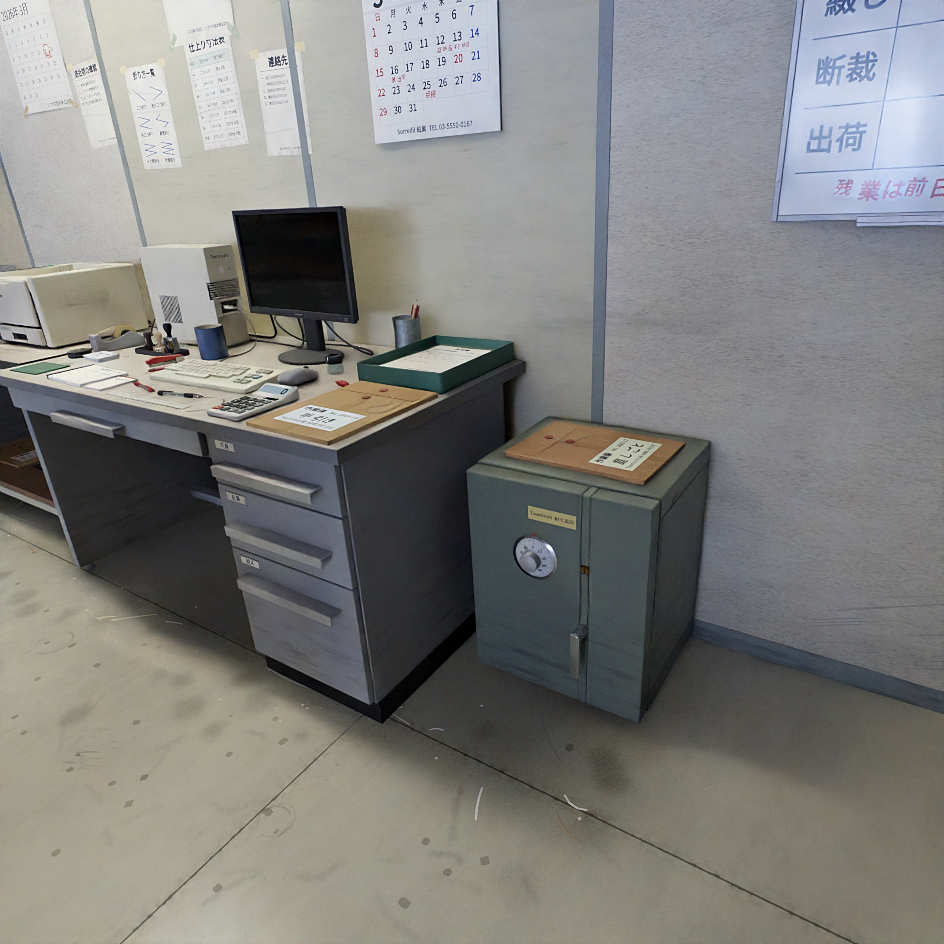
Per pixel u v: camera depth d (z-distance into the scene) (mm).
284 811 1315
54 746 1507
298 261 1738
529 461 1451
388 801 1323
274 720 1545
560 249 1550
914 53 1074
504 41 1447
